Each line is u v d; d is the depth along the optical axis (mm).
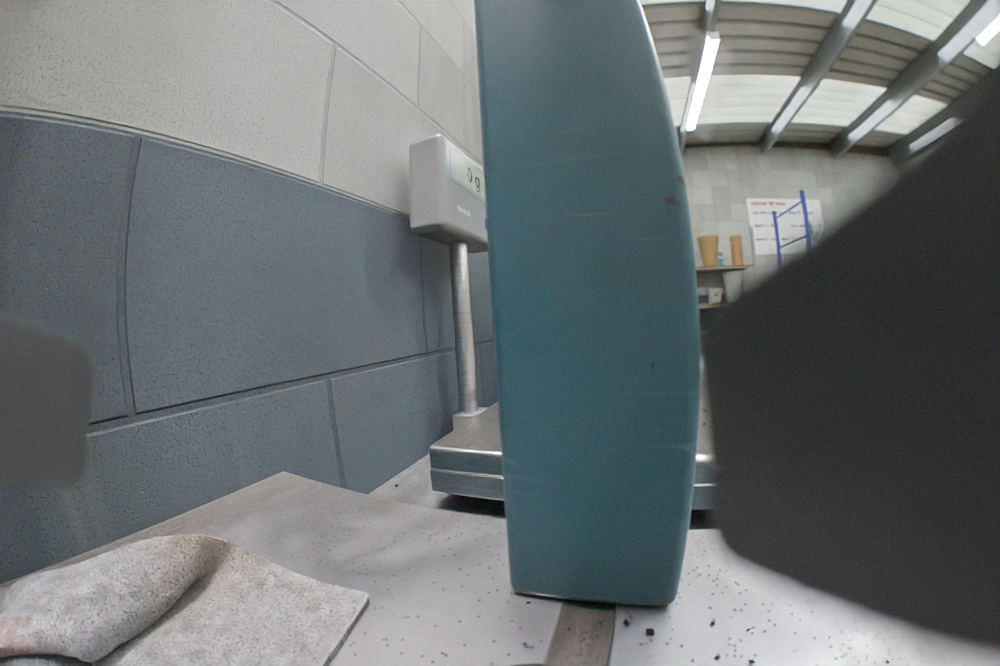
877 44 1160
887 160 2677
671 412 119
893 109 1631
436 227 492
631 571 127
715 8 1406
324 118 364
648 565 125
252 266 291
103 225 149
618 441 126
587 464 131
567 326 129
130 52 125
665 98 109
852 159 2932
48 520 91
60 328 122
